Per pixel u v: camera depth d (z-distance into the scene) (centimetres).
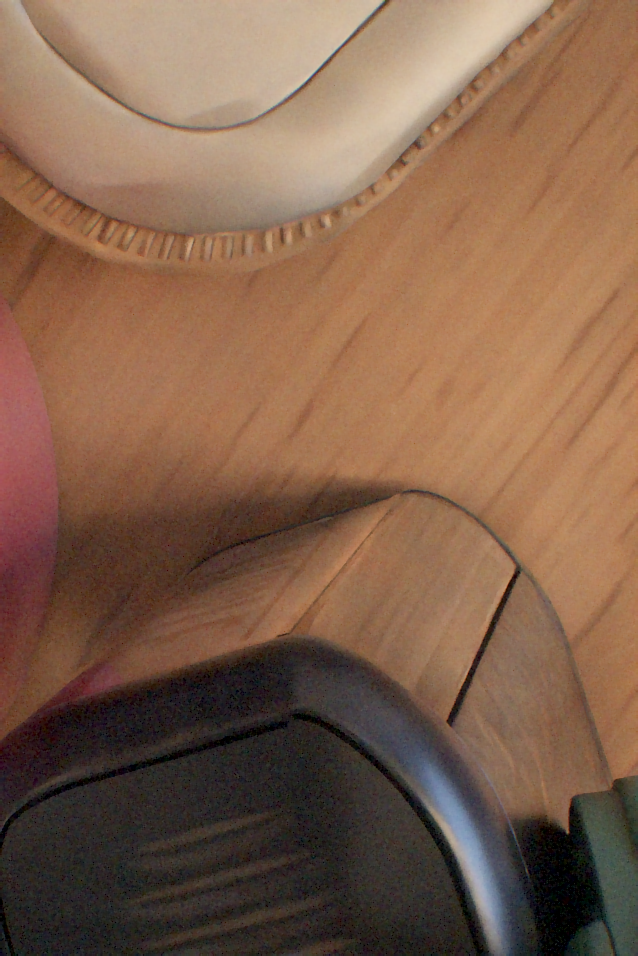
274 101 18.9
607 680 21.4
